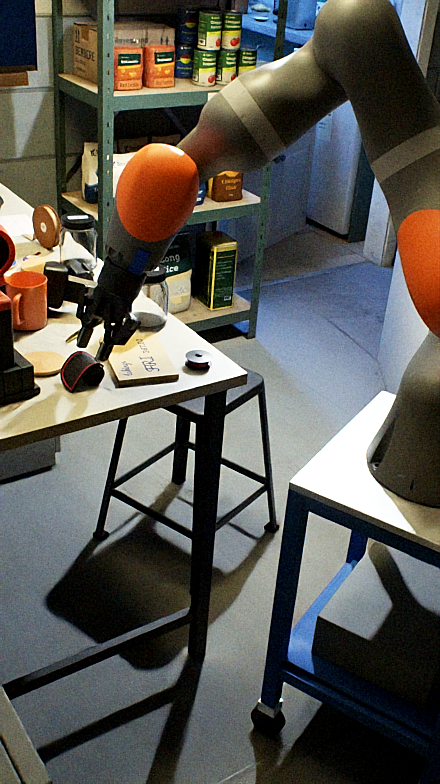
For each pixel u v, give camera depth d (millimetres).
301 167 4268
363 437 1607
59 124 2869
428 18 3582
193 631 1910
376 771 1730
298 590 2165
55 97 2846
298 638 1729
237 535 2333
